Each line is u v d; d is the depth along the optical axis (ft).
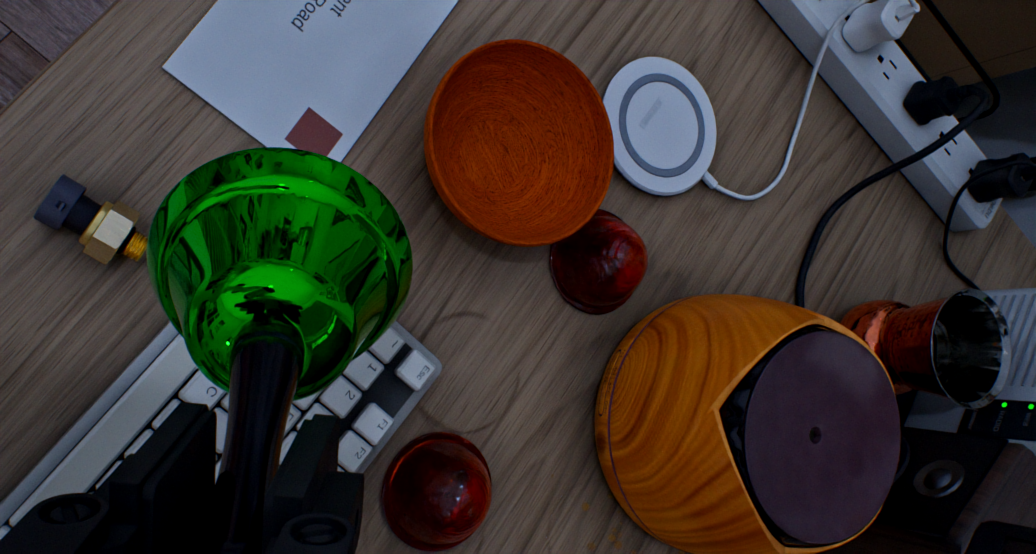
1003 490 1.774
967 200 2.390
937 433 1.965
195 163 1.624
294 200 0.841
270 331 0.776
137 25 1.593
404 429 1.772
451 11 1.868
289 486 0.533
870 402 1.762
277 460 0.677
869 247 2.371
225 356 0.799
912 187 2.457
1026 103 3.523
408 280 0.946
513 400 1.882
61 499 0.510
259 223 0.818
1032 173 2.272
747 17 2.226
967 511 1.750
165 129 1.604
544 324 1.925
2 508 1.409
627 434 1.781
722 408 1.644
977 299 2.068
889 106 2.279
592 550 1.947
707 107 2.117
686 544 1.803
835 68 2.264
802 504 1.673
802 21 2.203
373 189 0.895
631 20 2.070
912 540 1.802
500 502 1.856
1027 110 3.489
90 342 1.531
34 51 3.701
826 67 2.279
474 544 1.825
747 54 2.220
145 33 1.598
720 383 1.644
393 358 1.705
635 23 2.074
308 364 0.814
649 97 2.044
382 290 0.897
